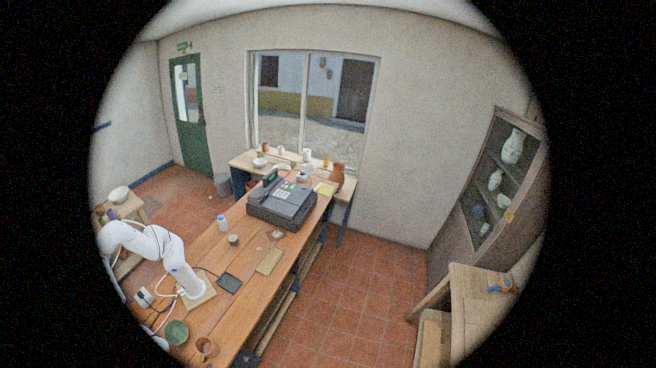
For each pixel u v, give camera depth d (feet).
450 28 3.713
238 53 6.308
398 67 4.870
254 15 5.357
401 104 5.363
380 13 4.234
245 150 8.477
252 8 5.019
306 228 4.219
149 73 7.693
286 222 3.959
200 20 5.578
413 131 5.603
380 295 5.770
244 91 7.044
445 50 4.098
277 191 4.485
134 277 4.654
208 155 9.692
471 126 4.777
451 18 3.383
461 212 5.259
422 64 4.563
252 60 6.566
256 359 3.232
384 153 6.305
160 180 9.730
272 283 3.020
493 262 3.383
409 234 7.439
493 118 4.182
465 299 2.780
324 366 3.754
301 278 5.855
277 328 4.601
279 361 3.761
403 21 4.134
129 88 6.862
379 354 4.045
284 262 3.422
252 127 8.061
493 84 3.917
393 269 6.697
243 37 5.916
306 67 6.065
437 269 5.594
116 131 6.907
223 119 8.107
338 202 7.961
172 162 11.324
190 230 7.168
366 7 4.266
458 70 4.215
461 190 5.791
